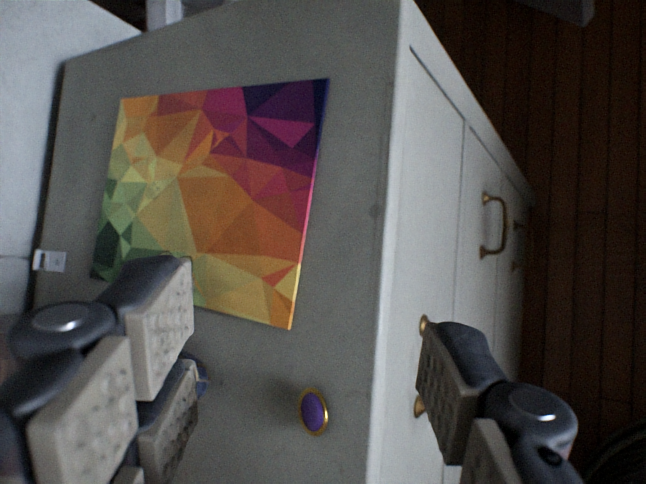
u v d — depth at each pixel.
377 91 0.344
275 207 0.377
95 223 0.516
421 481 0.446
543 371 1.030
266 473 0.356
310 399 0.334
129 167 0.488
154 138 0.471
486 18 1.192
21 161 0.579
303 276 0.359
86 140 0.545
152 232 0.456
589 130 1.037
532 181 1.088
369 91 0.347
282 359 0.361
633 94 1.000
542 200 1.072
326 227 0.353
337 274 0.344
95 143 0.534
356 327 0.330
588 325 0.995
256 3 0.421
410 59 0.392
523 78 1.126
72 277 0.527
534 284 1.061
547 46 1.105
